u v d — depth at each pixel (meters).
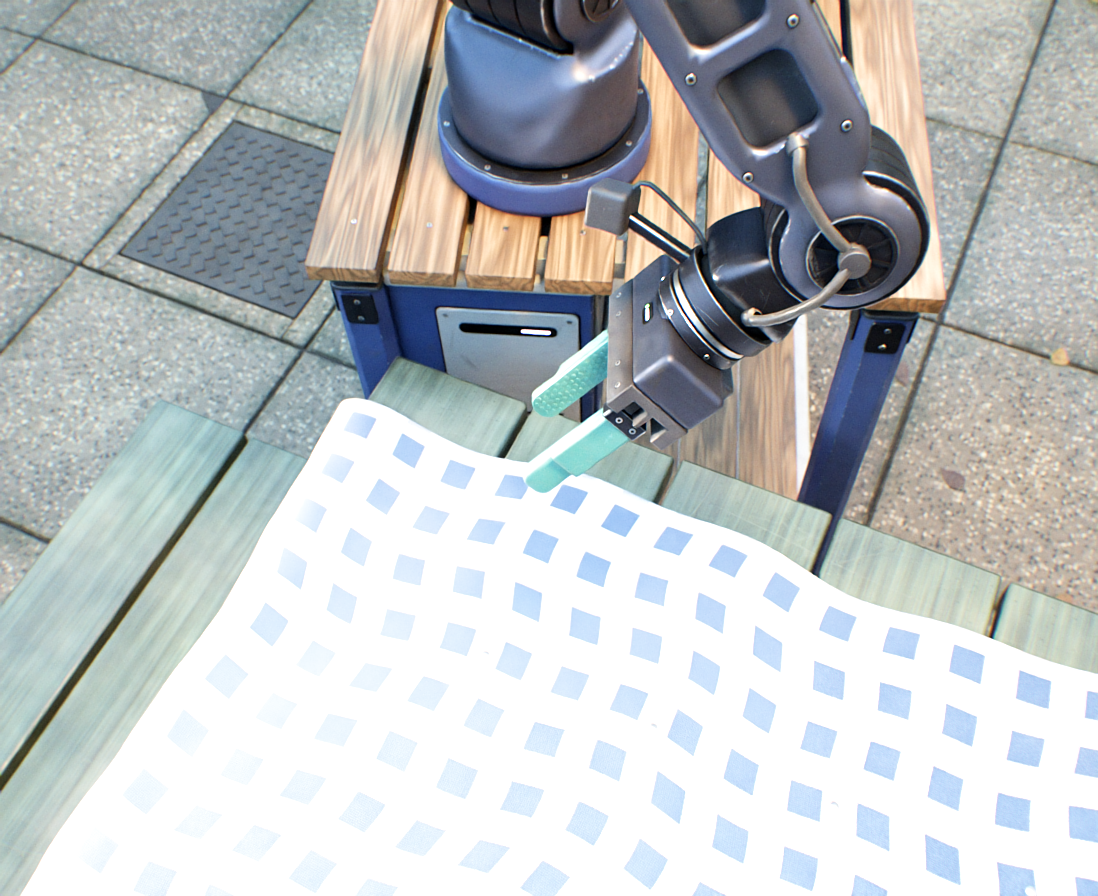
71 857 0.842
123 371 2.027
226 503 1.356
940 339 2.000
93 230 2.214
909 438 1.893
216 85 2.427
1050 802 0.841
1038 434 1.888
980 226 2.137
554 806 0.856
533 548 0.973
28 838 1.154
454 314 1.117
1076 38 2.410
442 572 0.964
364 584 0.960
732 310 0.626
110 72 2.463
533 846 0.841
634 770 0.868
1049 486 1.835
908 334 1.061
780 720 0.885
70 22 2.559
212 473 1.380
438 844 0.844
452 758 0.878
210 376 2.014
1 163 2.324
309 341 2.056
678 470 1.011
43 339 2.072
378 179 1.083
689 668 0.910
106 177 2.291
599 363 0.726
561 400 0.746
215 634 0.931
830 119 0.543
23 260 2.178
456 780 0.869
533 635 0.930
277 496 1.359
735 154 0.558
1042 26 2.435
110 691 1.235
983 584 0.941
